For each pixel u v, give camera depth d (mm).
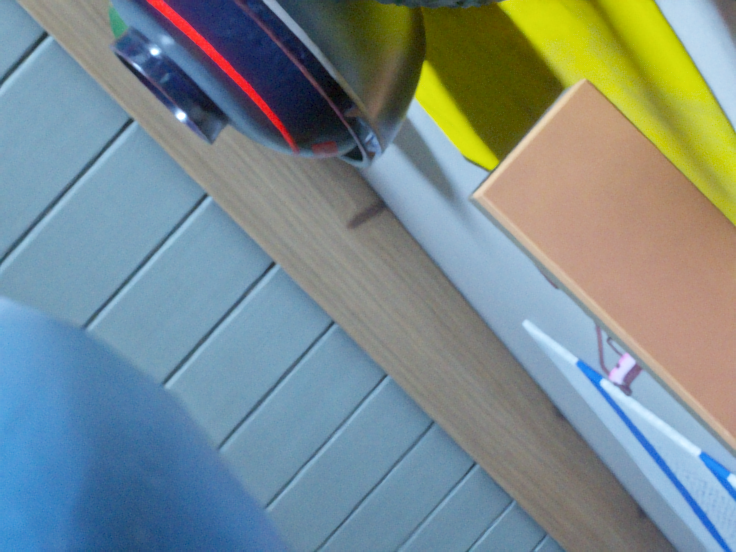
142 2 395
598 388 927
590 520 1393
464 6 227
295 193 974
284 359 1067
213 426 1056
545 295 820
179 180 934
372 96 398
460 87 558
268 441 1099
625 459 1196
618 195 421
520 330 1034
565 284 430
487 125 575
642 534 1467
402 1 223
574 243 420
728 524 989
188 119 450
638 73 383
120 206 916
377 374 1137
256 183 950
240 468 1094
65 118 861
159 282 964
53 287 914
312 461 1140
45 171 870
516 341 1108
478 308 1122
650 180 423
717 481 855
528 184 419
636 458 1082
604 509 1399
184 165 909
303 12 375
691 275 424
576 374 954
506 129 556
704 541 1193
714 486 886
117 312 954
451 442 1234
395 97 409
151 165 915
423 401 1156
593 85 422
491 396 1206
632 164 422
